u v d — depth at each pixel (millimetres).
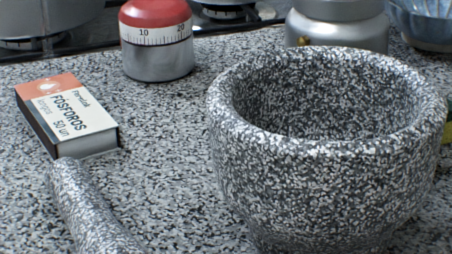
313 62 451
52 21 774
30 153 532
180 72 631
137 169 511
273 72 445
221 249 433
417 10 728
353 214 367
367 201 364
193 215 463
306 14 588
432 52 680
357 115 458
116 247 374
